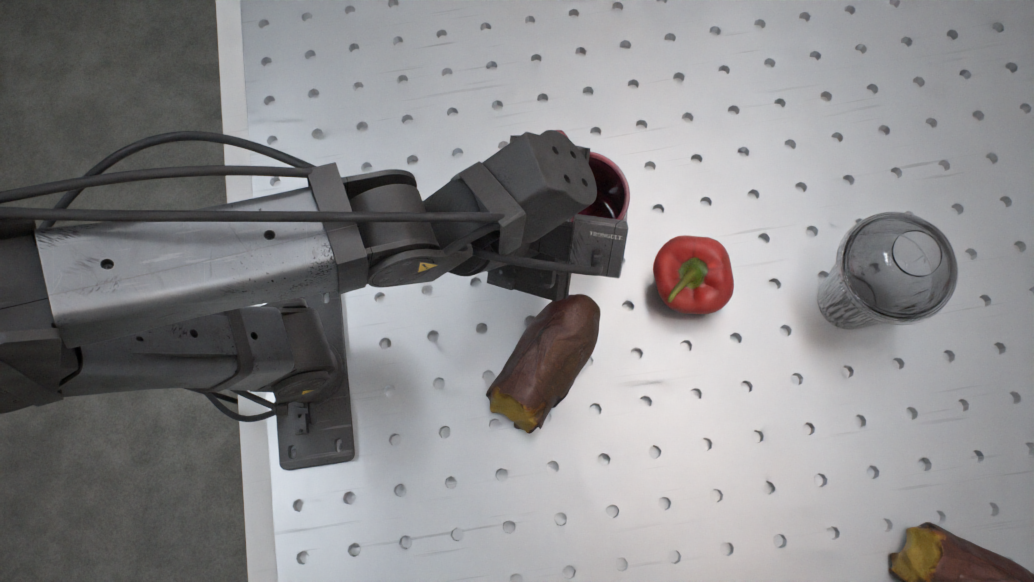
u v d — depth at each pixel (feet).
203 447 5.602
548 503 2.583
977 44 2.908
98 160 6.192
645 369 2.675
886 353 2.649
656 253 2.772
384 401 2.690
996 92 2.859
